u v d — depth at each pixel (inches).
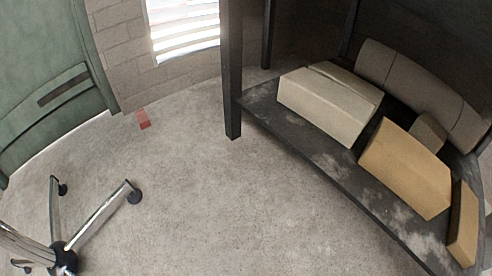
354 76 17.83
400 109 19.03
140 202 16.32
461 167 11.12
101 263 10.96
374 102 14.10
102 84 22.24
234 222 15.54
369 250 12.44
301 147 14.04
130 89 24.66
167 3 21.63
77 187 16.40
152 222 14.96
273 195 17.53
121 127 24.42
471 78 11.36
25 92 13.27
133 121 25.40
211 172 19.42
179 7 22.27
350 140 13.30
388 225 8.83
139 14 18.68
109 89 23.58
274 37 38.18
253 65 39.19
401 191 9.87
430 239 7.04
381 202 10.16
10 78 9.84
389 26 22.27
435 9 7.14
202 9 26.04
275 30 36.96
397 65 16.42
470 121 9.20
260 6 30.35
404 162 9.12
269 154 21.29
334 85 15.69
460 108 10.36
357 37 29.35
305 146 14.12
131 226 14.35
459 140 11.00
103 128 24.27
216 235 14.59
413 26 18.07
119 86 23.04
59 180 16.56
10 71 9.40
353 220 14.99
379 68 18.37
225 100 19.05
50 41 13.38
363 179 11.70
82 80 20.41
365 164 12.07
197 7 24.66
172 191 17.56
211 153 21.29
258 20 32.41
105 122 25.33
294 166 20.05
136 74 23.98
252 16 30.92
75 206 14.56
